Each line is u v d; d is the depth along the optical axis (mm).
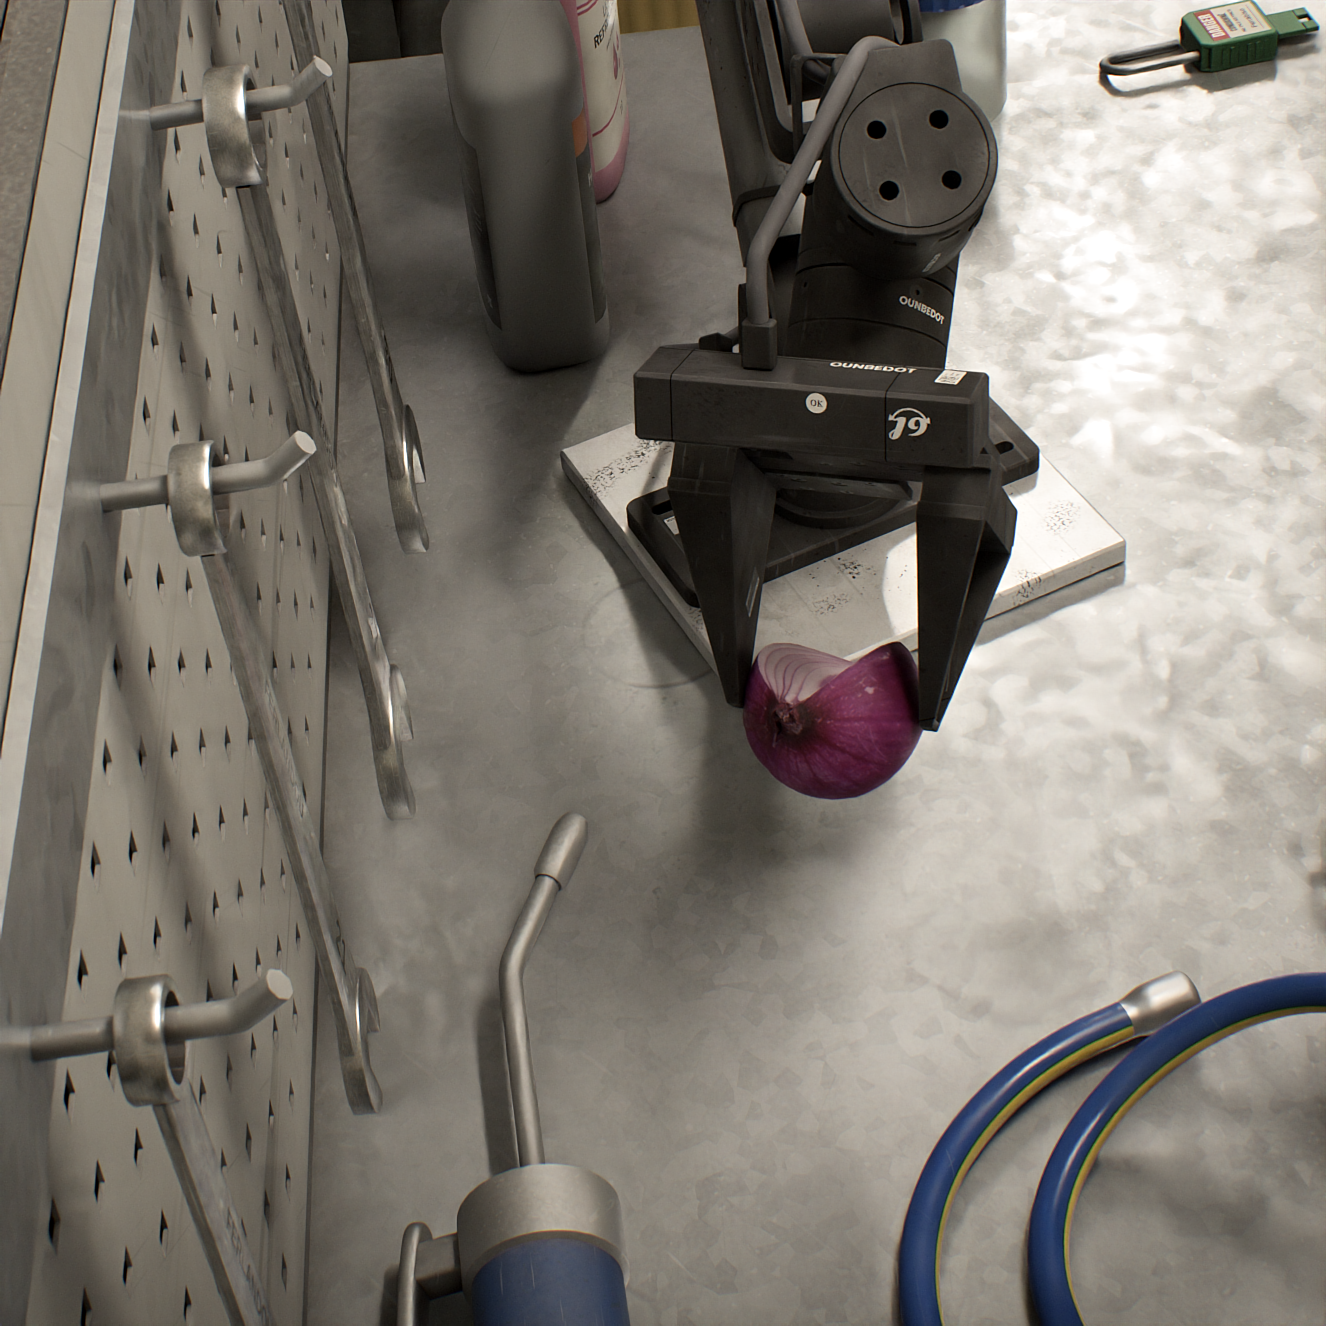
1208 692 1288
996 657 1319
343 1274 1110
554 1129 1149
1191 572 1347
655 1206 1117
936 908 1213
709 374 1043
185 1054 686
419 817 1285
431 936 1232
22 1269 645
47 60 857
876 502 1363
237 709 1066
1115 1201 1095
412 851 1270
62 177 843
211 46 1173
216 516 814
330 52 1635
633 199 1622
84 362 818
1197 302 1497
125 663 864
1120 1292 1066
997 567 1111
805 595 1345
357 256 1230
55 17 875
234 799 1039
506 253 1463
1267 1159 1102
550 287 1477
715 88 1324
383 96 1731
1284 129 1602
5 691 710
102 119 904
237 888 1026
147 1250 810
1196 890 1204
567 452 1442
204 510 809
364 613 1104
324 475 1055
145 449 933
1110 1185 1101
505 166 1428
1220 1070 1135
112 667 844
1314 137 1594
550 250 1463
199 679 991
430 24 2349
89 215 865
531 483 1448
